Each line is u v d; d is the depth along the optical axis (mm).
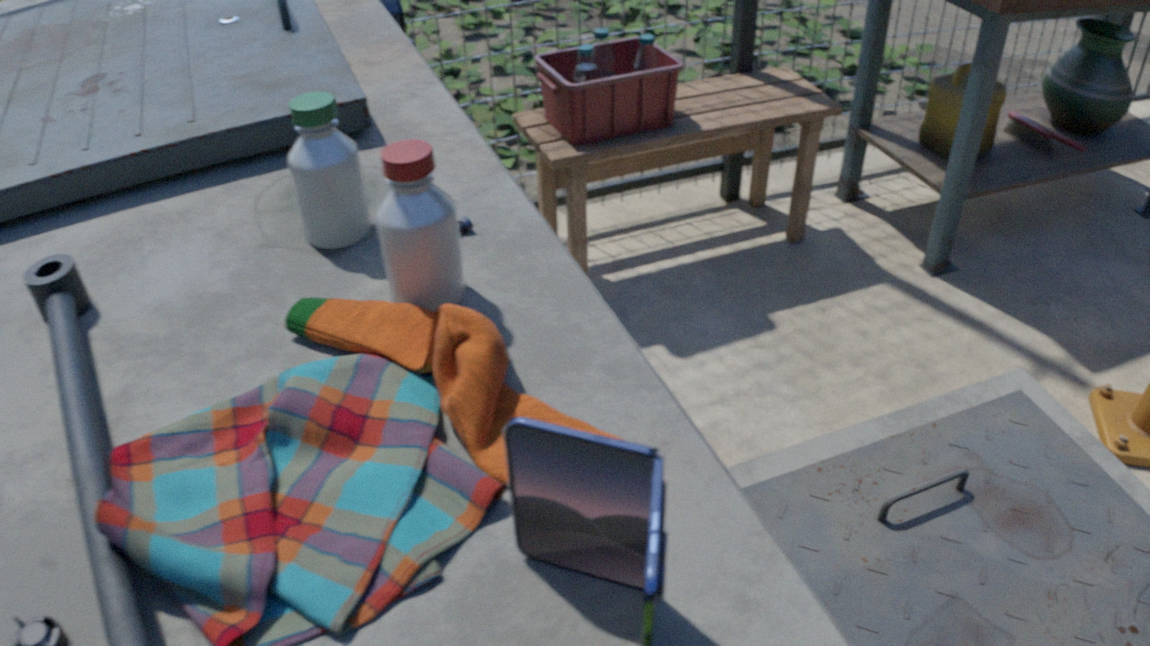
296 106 697
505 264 749
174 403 635
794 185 2372
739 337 2180
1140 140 2460
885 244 2472
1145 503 1200
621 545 486
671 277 2367
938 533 1173
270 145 893
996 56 1919
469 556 530
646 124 2075
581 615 499
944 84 2238
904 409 1355
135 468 571
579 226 2163
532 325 688
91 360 675
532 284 727
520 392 634
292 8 1135
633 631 490
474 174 864
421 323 665
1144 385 2026
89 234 817
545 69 2001
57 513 559
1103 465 1257
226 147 875
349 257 765
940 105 2275
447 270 679
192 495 556
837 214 2590
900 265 2396
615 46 2116
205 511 543
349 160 728
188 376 656
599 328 684
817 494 1228
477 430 576
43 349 688
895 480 1244
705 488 565
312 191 731
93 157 836
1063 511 1190
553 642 486
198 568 485
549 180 2288
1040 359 2102
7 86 1013
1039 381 2043
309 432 585
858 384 2048
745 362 2112
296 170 722
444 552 533
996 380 1399
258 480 559
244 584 488
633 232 2531
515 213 808
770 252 2447
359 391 616
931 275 2352
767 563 521
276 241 789
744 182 2731
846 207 2619
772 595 505
